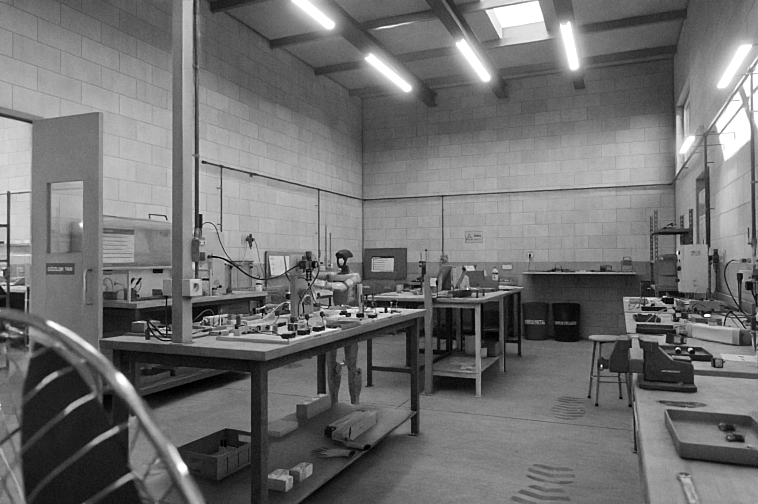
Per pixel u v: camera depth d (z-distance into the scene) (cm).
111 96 514.1
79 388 31.5
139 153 543.6
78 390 31.5
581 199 870.7
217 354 226.6
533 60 832.9
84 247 419.8
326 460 297.1
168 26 580.7
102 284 417.7
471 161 939.8
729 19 417.7
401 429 407.5
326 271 889.7
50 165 433.7
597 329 859.0
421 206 973.5
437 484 307.1
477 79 888.2
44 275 434.4
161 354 244.0
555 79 888.4
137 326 265.4
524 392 519.6
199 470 273.7
